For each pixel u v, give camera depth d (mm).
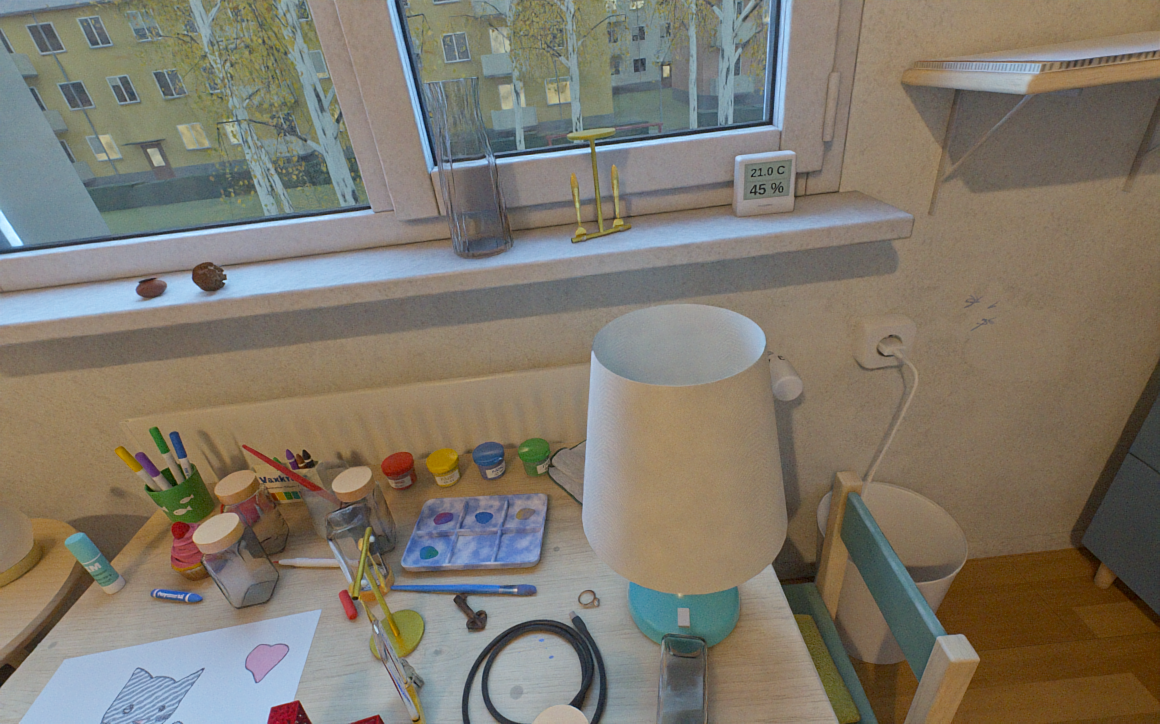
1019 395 981
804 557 1183
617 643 572
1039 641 1030
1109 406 1004
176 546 695
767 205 718
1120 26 687
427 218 771
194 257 785
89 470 974
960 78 599
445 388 847
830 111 695
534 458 787
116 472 979
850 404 975
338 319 845
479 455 804
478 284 674
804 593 852
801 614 808
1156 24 688
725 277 838
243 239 775
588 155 717
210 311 676
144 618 667
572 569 661
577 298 845
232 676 587
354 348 872
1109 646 1009
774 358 815
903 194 784
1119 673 968
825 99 695
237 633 634
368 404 855
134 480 991
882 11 667
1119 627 1037
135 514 1033
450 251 735
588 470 482
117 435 938
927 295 870
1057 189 791
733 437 399
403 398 853
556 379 847
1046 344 928
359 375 898
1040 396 985
